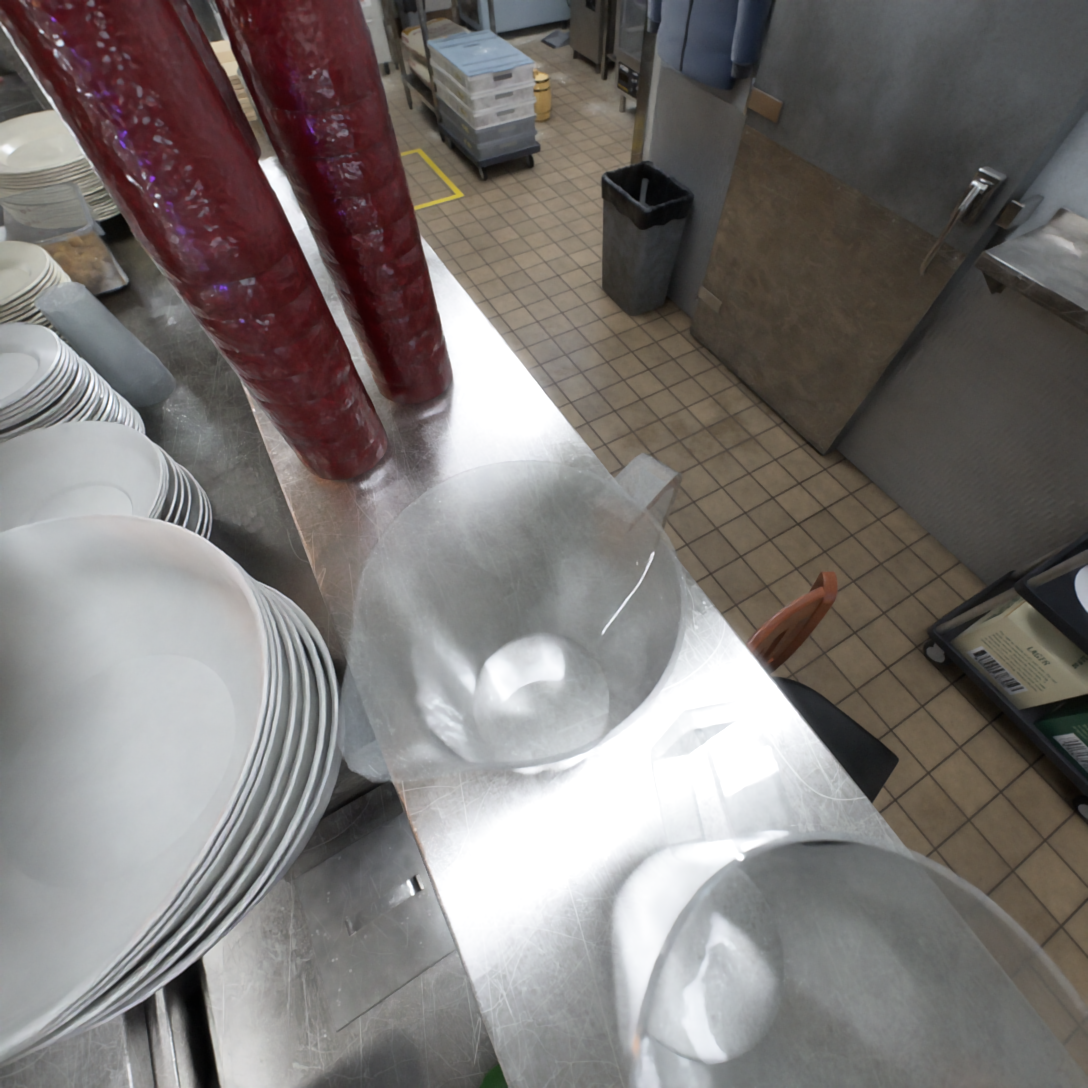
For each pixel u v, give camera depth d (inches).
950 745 64.30
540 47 182.93
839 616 73.04
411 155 141.89
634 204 88.04
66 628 16.13
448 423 19.76
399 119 153.22
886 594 74.81
